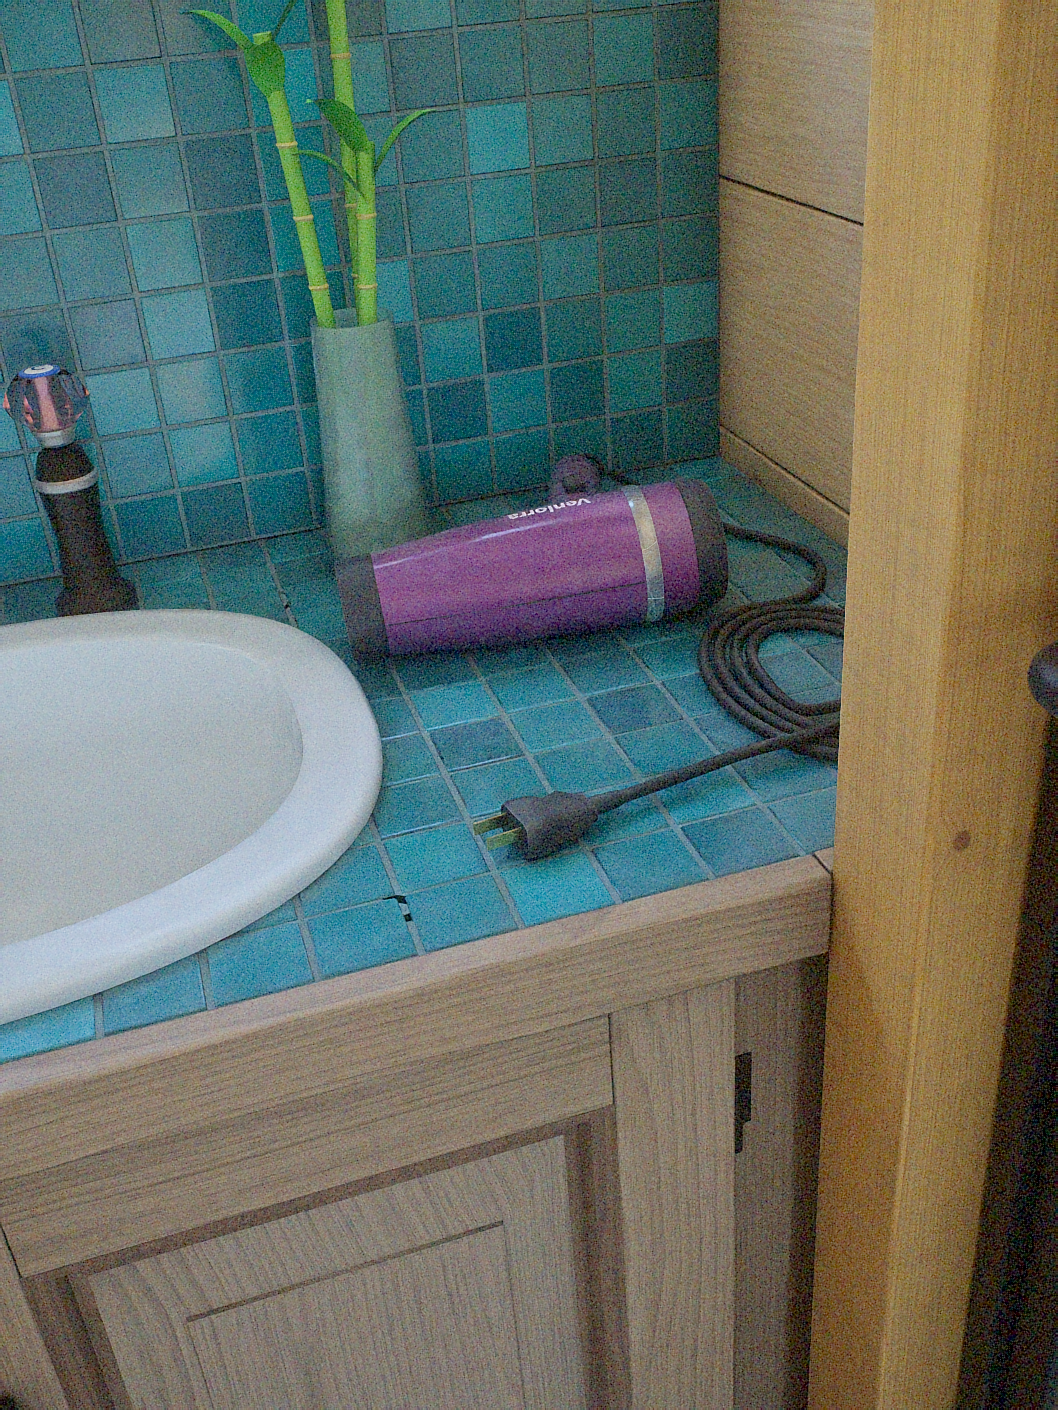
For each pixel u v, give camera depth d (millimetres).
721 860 575
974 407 405
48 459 784
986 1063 548
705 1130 629
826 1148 635
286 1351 615
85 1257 552
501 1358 663
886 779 501
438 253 862
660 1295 675
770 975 624
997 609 442
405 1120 570
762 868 568
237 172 804
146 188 793
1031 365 404
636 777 636
